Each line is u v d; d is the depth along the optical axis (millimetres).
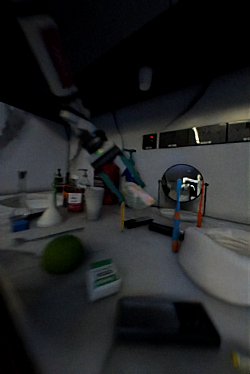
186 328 129
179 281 207
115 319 149
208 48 415
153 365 115
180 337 124
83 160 1047
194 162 577
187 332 126
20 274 207
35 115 923
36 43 189
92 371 110
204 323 134
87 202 447
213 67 485
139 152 742
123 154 296
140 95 679
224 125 507
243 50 416
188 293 187
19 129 850
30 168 916
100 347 125
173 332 126
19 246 281
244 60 451
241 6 310
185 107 598
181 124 608
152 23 333
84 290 184
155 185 685
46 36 187
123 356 120
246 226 460
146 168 716
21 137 862
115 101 747
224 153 514
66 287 188
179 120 613
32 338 134
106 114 894
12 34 800
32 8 163
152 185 695
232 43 396
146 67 482
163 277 214
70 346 125
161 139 656
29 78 813
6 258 242
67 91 248
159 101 671
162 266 240
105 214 521
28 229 361
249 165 472
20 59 840
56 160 1071
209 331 128
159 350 125
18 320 161
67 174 592
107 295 176
